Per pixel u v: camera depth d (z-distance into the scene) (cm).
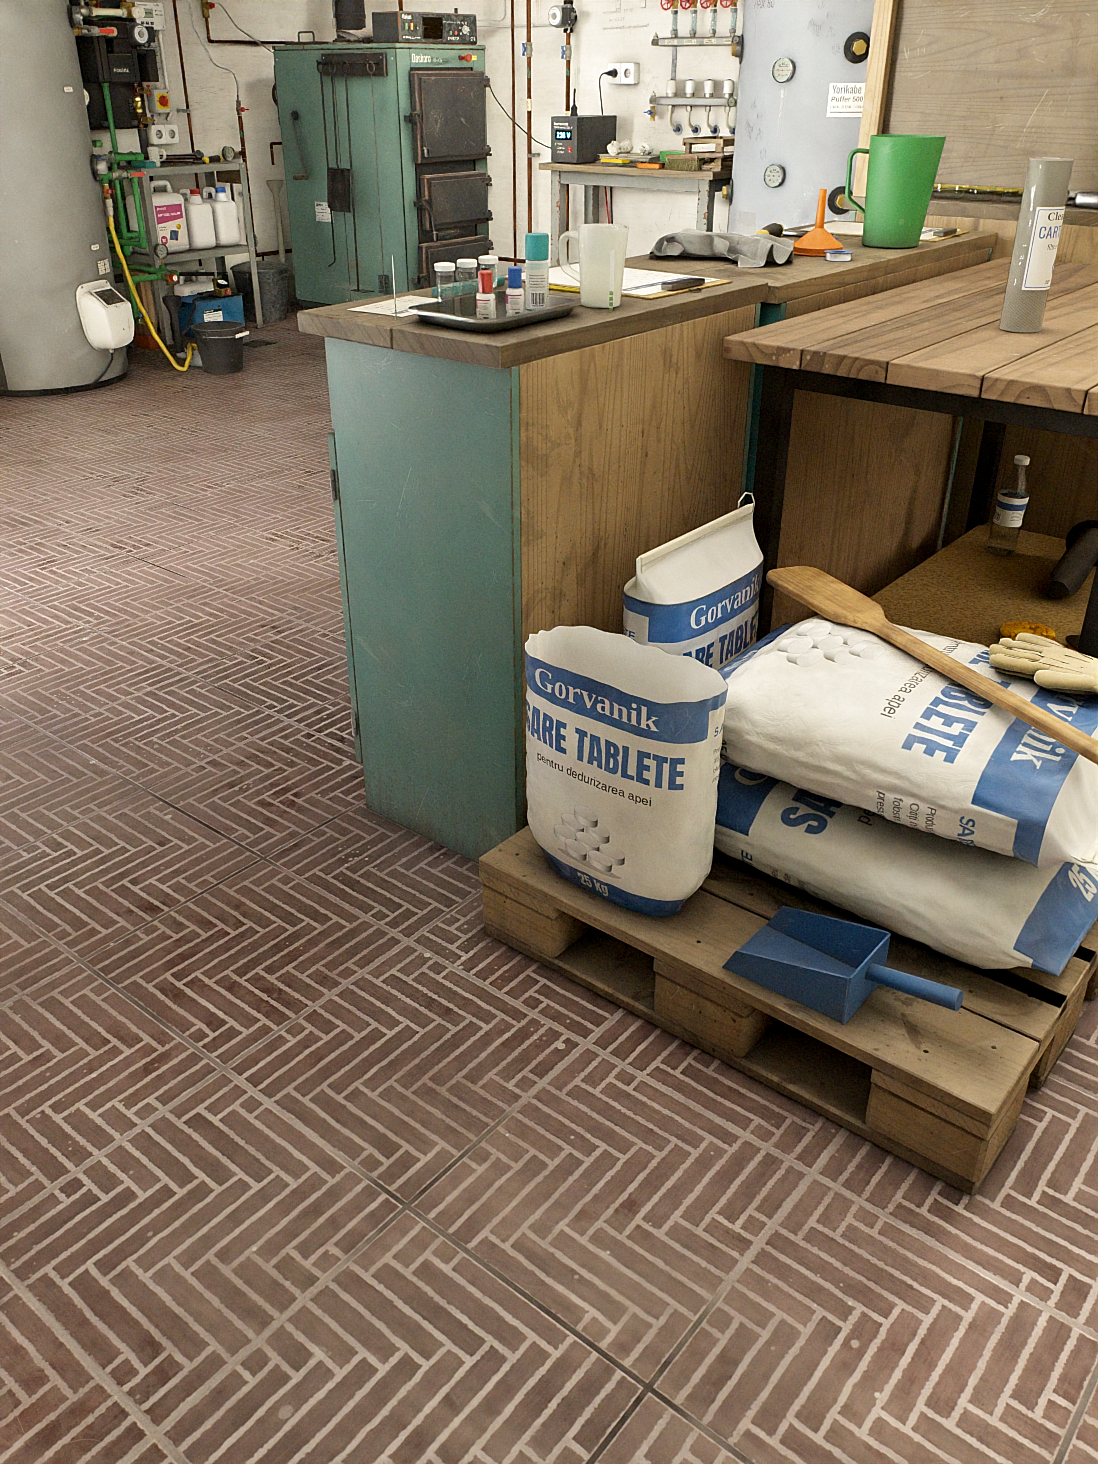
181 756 231.5
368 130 559.7
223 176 595.4
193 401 480.9
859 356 174.8
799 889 169.7
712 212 507.2
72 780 223.7
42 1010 168.9
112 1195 141.1
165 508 363.1
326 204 594.9
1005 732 144.5
